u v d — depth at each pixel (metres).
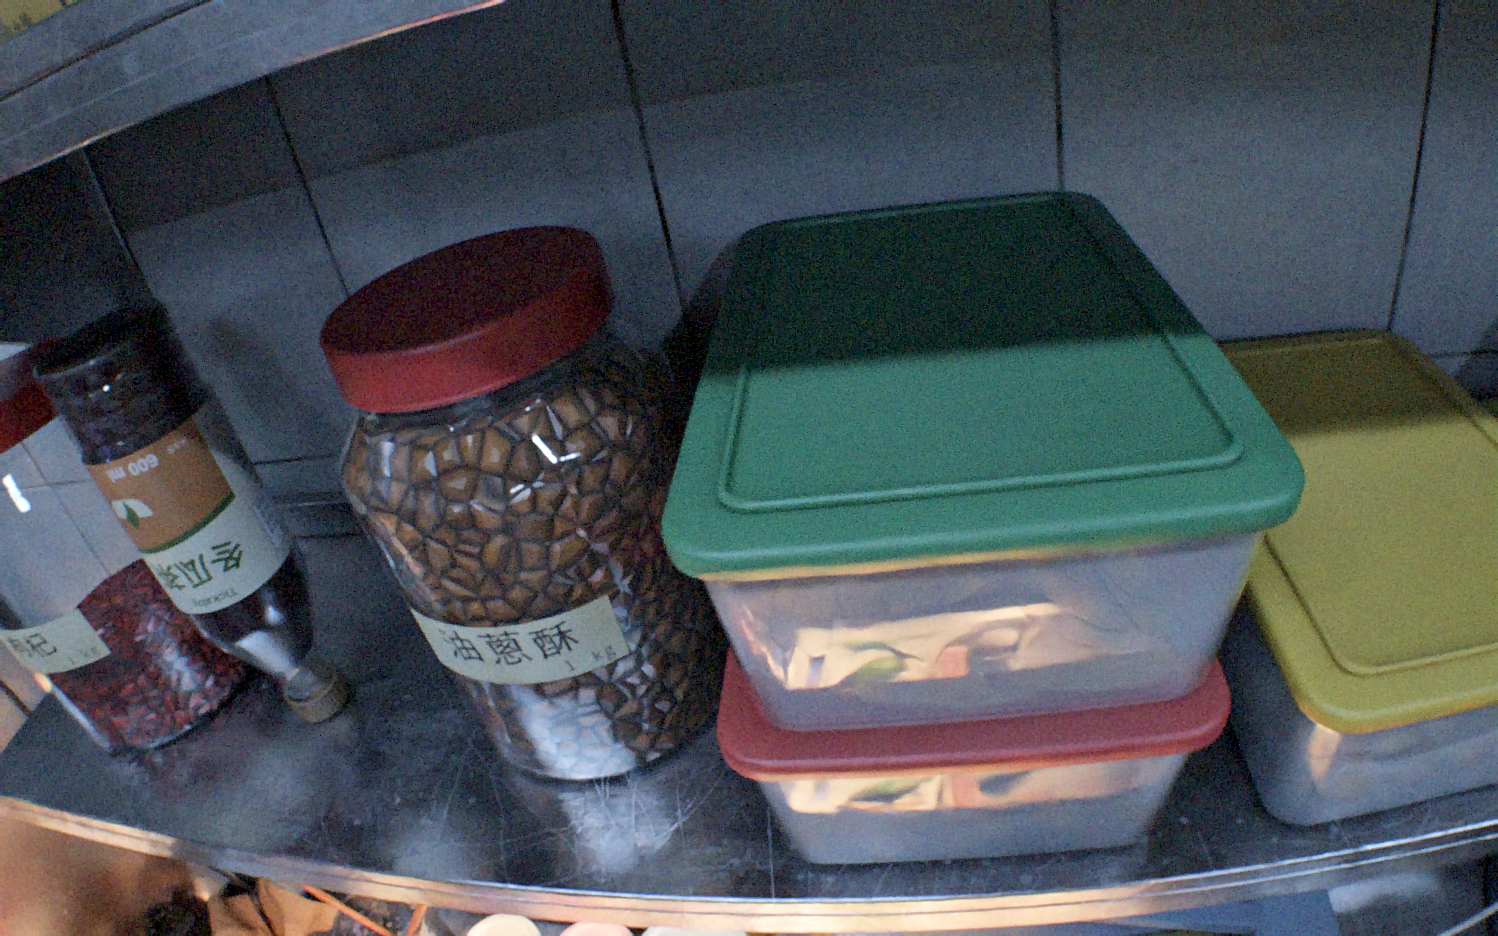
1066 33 0.352
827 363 0.272
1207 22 0.339
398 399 0.268
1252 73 0.349
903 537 0.198
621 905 0.317
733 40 0.371
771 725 0.267
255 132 0.412
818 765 0.252
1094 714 0.246
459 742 0.392
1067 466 0.207
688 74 0.382
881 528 0.201
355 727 0.408
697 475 0.233
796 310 0.309
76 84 0.143
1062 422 0.223
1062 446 0.214
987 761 0.243
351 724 0.410
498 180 0.421
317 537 0.566
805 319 0.302
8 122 0.149
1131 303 0.273
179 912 0.860
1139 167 0.383
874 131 0.390
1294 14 0.330
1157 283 0.283
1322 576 0.269
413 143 0.412
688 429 0.254
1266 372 0.380
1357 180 0.369
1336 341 0.387
